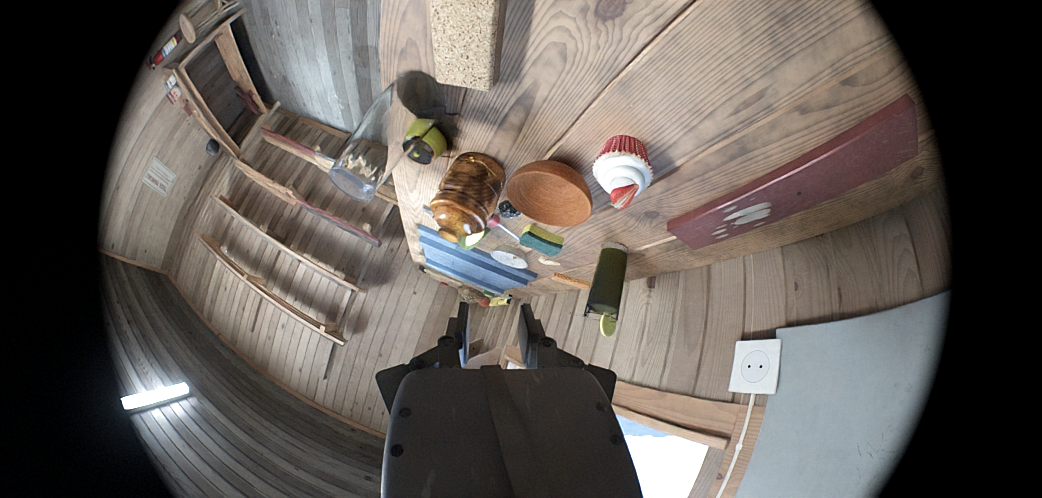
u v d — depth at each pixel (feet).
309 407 3.733
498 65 0.633
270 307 3.992
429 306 5.868
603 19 0.424
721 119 0.537
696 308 1.358
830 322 0.459
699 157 0.720
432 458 0.194
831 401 0.298
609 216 1.288
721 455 0.698
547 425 0.258
